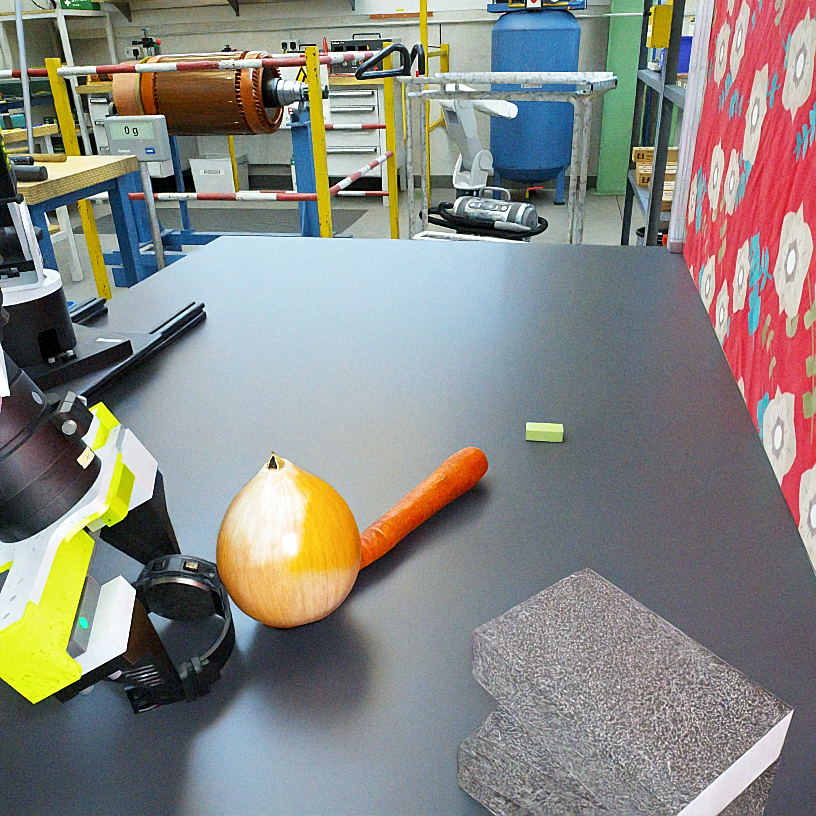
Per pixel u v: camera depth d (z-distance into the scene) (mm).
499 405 650
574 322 828
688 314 840
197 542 485
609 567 449
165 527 401
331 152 4971
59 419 309
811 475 459
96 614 302
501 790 286
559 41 4425
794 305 519
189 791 322
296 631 409
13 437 297
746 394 638
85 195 1837
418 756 335
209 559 469
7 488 295
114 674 296
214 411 657
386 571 453
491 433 605
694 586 431
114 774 331
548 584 437
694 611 412
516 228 3723
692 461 555
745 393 642
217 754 339
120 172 1913
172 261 3509
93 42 5650
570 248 1111
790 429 508
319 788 322
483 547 471
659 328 804
